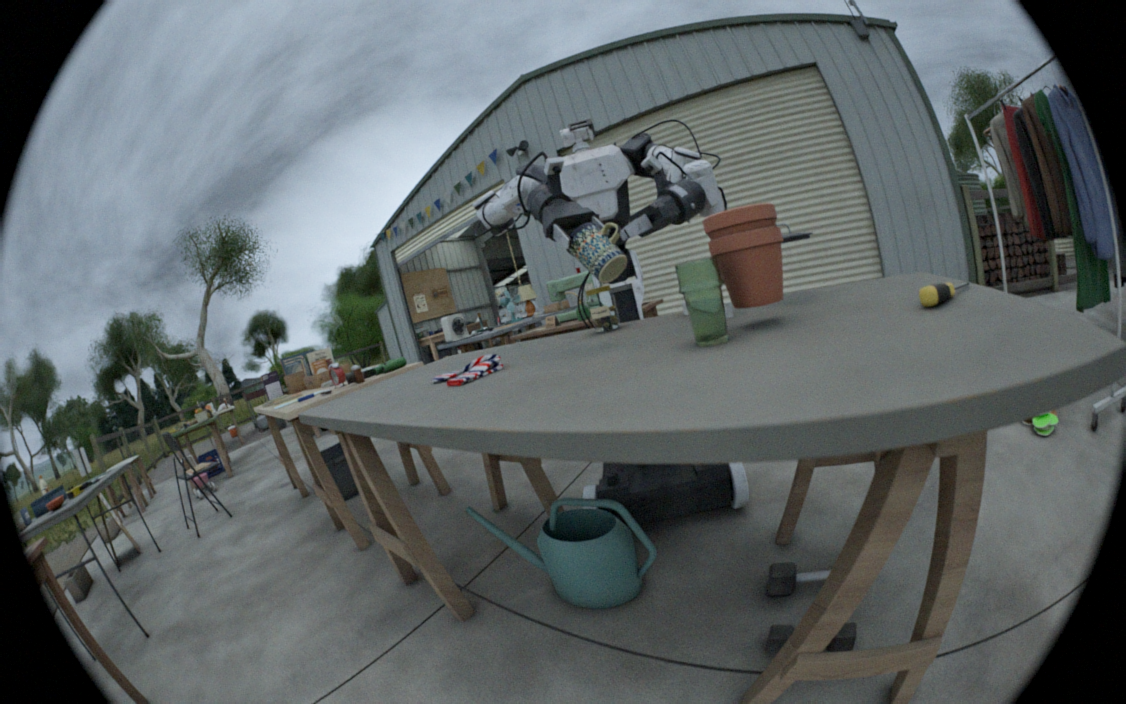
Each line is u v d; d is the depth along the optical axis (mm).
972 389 131
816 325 432
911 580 453
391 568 1189
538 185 765
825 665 258
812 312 517
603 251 624
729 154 2966
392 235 6047
